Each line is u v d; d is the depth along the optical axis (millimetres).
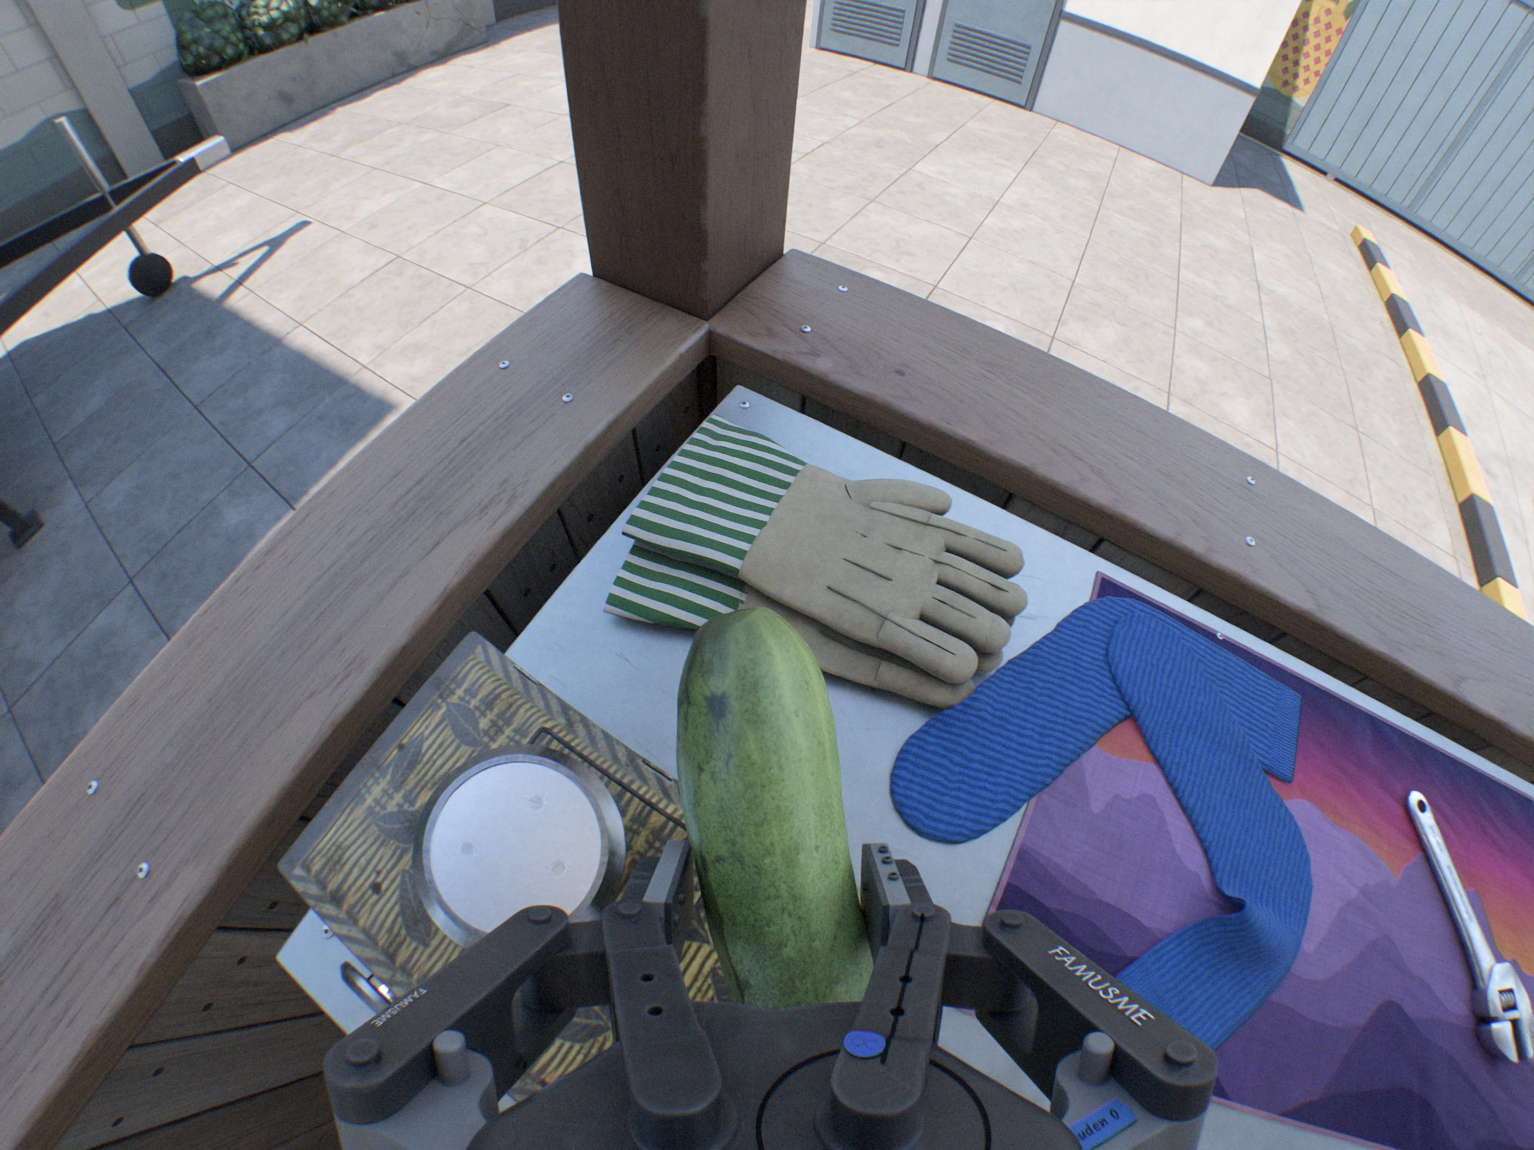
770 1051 75
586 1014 162
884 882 133
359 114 3146
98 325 1787
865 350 514
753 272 557
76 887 191
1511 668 389
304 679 293
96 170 1469
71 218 1477
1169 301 2573
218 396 1632
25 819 200
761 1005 121
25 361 1616
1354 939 274
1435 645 396
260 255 2135
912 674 351
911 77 4141
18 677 971
